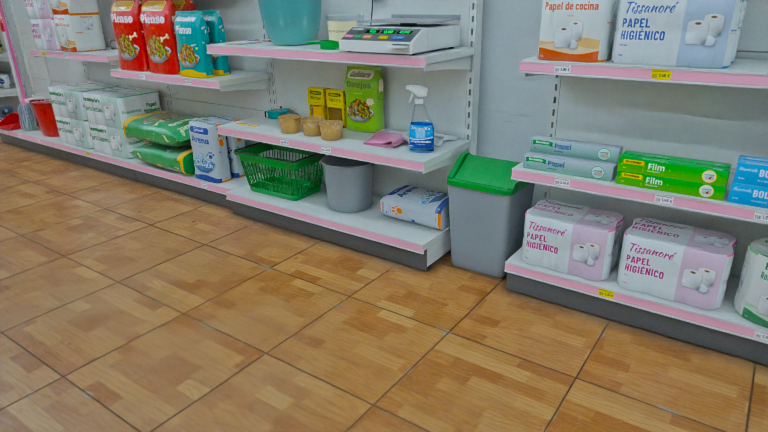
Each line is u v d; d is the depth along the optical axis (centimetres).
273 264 246.6
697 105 191.0
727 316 176.0
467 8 227.7
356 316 205.6
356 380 171.5
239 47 255.1
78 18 348.3
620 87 203.4
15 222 298.6
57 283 233.6
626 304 191.1
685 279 180.5
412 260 239.4
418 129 224.9
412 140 227.7
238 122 290.1
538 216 204.2
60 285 231.9
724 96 185.5
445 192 263.2
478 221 225.8
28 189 350.4
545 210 209.6
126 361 182.5
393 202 251.2
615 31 181.0
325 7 269.2
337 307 211.8
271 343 190.6
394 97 262.7
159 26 295.6
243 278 234.8
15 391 169.5
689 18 156.9
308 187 300.3
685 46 159.6
